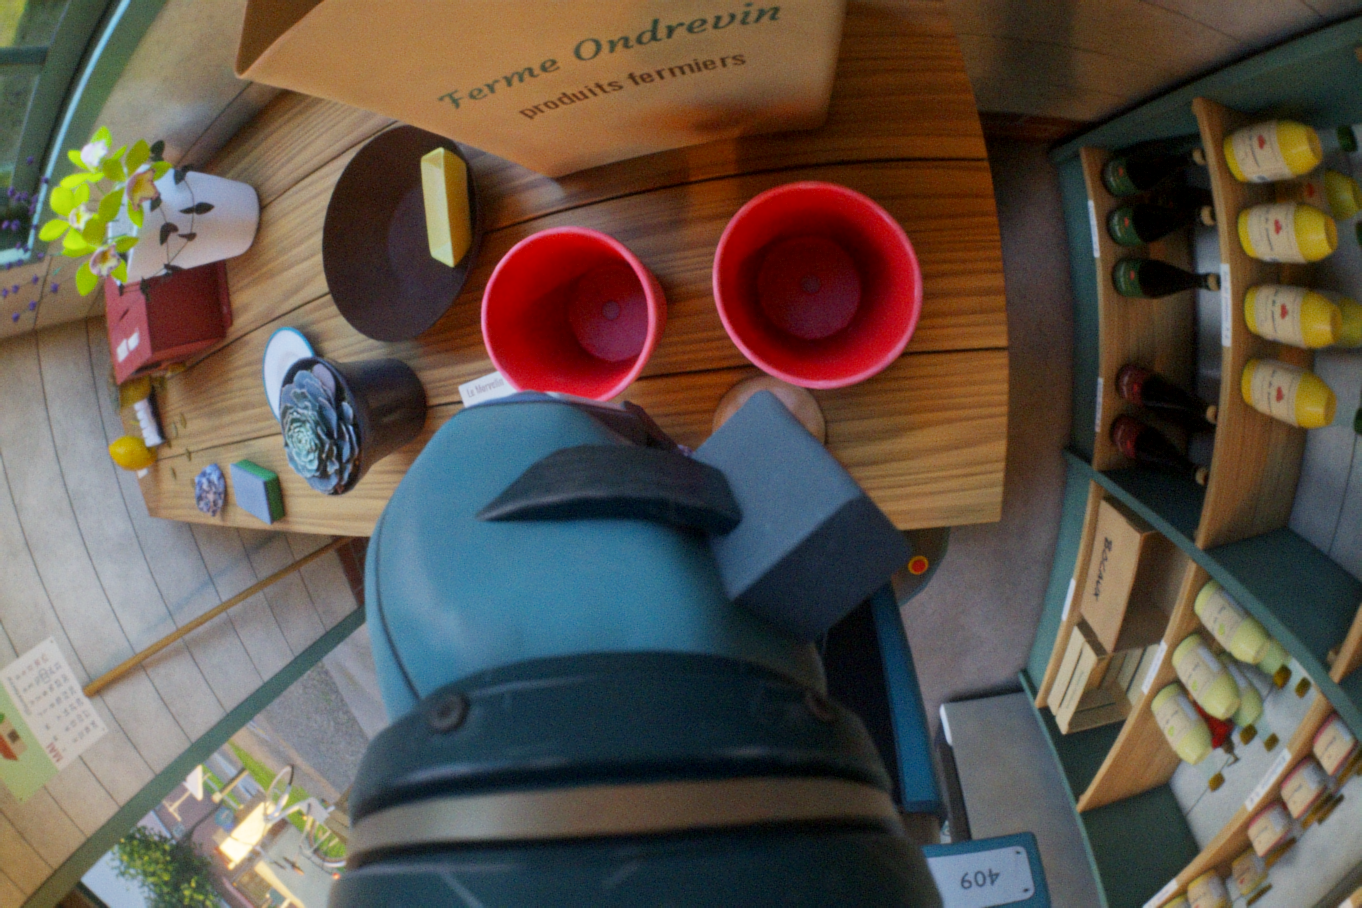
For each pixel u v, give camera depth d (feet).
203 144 1.224
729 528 0.182
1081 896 1.748
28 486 1.538
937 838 1.295
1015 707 4.000
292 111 1.190
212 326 1.493
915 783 1.551
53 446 1.814
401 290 1.261
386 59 0.407
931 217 0.922
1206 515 1.605
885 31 0.796
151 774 2.065
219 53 0.780
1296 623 0.824
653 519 0.176
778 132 0.947
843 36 0.827
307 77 0.369
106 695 1.920
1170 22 0.713
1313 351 1.046
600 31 0.473
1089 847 1.992
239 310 1.512
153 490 2.315
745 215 0.749
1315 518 1.090
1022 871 0.634
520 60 0.508
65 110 0.475
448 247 1.143
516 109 0.662
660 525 0.177
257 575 3.940
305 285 1.380
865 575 0.166
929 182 0.898
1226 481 1.496
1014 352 3.410
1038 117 2.273
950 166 0.872
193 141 1.156
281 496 1.730
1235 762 1.203
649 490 0.174
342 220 1.133
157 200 0.840
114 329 1.292
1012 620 4.072
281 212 1.323
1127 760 2.101
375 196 1.149
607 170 1.062
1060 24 1.123
